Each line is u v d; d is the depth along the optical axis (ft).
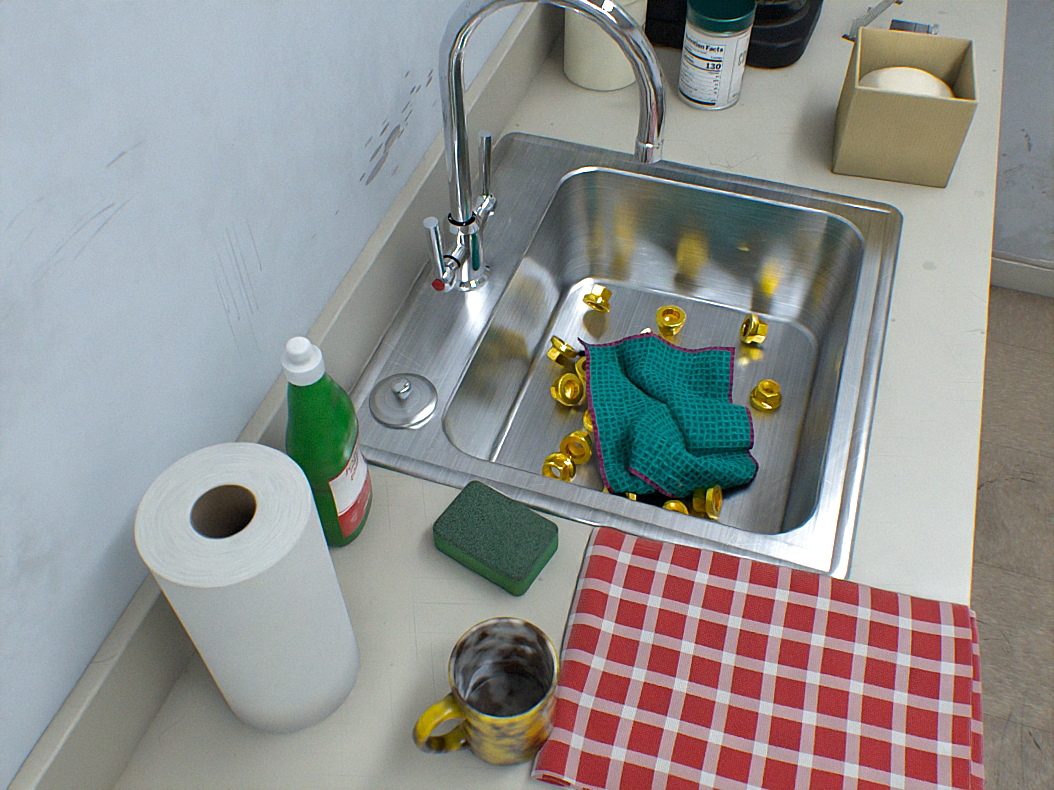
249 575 2.007
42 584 2.115
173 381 2.404
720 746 2.518
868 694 2.603
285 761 2.522
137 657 2.438
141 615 2.424
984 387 7.203
